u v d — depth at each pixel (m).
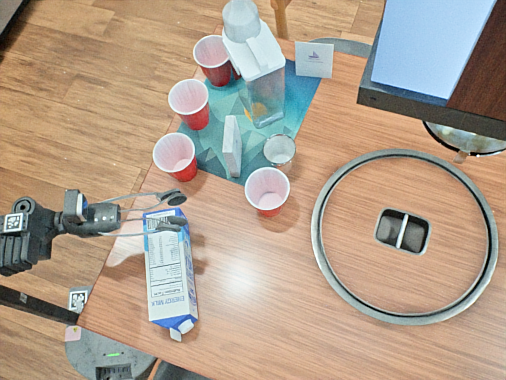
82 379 1.716
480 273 1.015
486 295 0.997
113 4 2.381
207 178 1.152
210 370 0.987
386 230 1.106
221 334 1.012
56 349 1.764
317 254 1.059
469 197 1.081
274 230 1.089
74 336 1.614
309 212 1.098
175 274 0.985
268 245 1.077
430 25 0.356
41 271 1.883
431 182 1.102
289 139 1.089
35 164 2.070
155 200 1.142
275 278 1.047
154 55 2.239
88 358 1.584
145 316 1.040
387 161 1.131
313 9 2.263
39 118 2.159
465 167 1.108
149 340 1.020
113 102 2.158
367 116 1.180
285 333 1.002
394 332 0.984
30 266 0.842
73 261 1.888
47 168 2.057
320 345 0.987
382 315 0.998
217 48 1.214
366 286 1.025
